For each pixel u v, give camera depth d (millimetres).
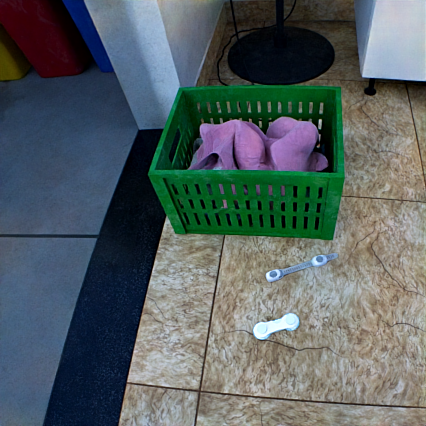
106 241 911
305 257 852
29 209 986
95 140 1085
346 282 819
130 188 981
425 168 945
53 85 1249
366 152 980
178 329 799
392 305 789
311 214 793
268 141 827
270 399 725
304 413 709
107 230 925
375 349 751
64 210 971
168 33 808
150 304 828
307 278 829
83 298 847
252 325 792
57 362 785
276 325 777
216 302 819
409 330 763
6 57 1208
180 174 697
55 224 953
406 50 879
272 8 1276
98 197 979
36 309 845
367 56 910
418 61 902
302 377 738
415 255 836
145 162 1019
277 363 754
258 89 800
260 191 738
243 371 752
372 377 728
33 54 1183
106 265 880
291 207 777
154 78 911
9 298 865
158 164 724
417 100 1067
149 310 822
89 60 1291
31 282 879
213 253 873
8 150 1111
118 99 1168
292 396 724
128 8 742
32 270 895
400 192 915
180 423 715
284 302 809
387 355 744
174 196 776
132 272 866
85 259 895
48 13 1055
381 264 831
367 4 884
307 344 766
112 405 736
